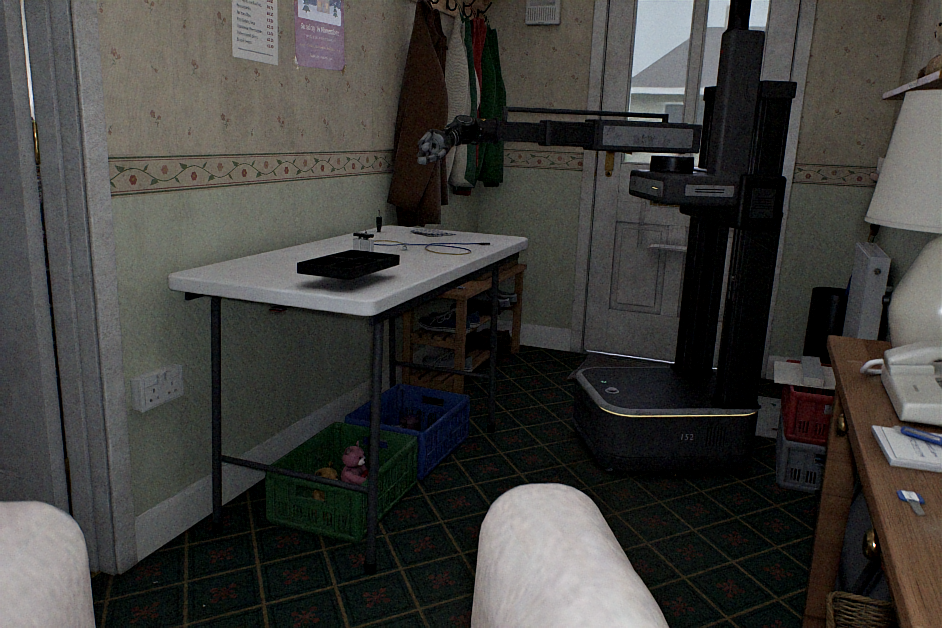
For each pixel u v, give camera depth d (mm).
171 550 2030
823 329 3358
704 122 2707
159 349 1961
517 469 2598
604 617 602
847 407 1023
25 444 1855
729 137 2324
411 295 1882
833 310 3320
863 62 3278
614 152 3730
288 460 2243
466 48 3309
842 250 3461
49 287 2142
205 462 2187
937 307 1166
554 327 4027
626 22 3588
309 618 1774
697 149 2494
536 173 3891
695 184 2336
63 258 1726
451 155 3343
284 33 2291
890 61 3242
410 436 2410
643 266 3805
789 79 3396
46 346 1788
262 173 2273
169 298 1972
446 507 2318
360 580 1930
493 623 704
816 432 2459
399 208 3093
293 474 1998
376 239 2598
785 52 3378
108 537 1885
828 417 2435
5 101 1645
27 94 1665
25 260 1724
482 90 3645
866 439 904
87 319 1756
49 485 1855
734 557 2105
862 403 1029
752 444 2593
